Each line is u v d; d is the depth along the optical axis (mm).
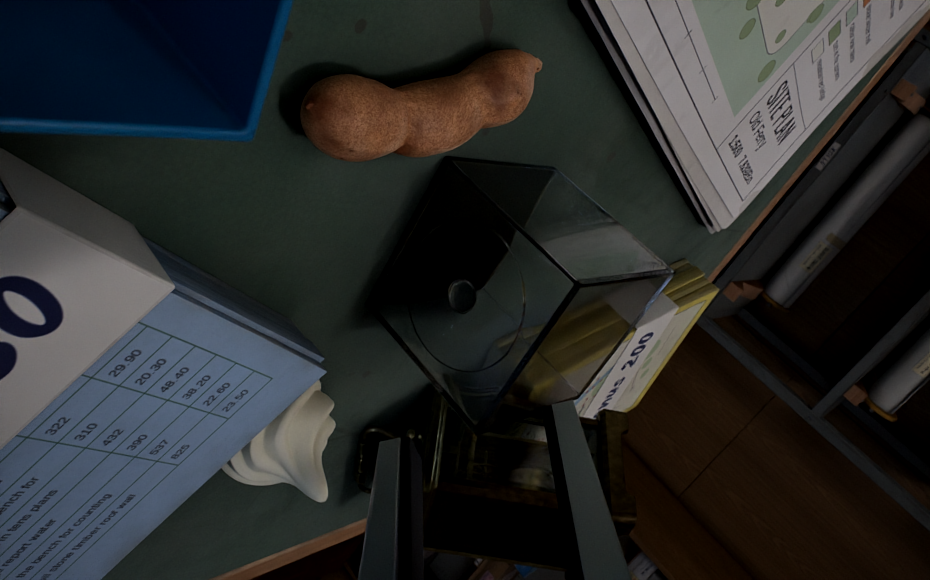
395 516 121
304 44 205
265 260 254
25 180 165
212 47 74
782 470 2306
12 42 66
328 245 271
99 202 196
